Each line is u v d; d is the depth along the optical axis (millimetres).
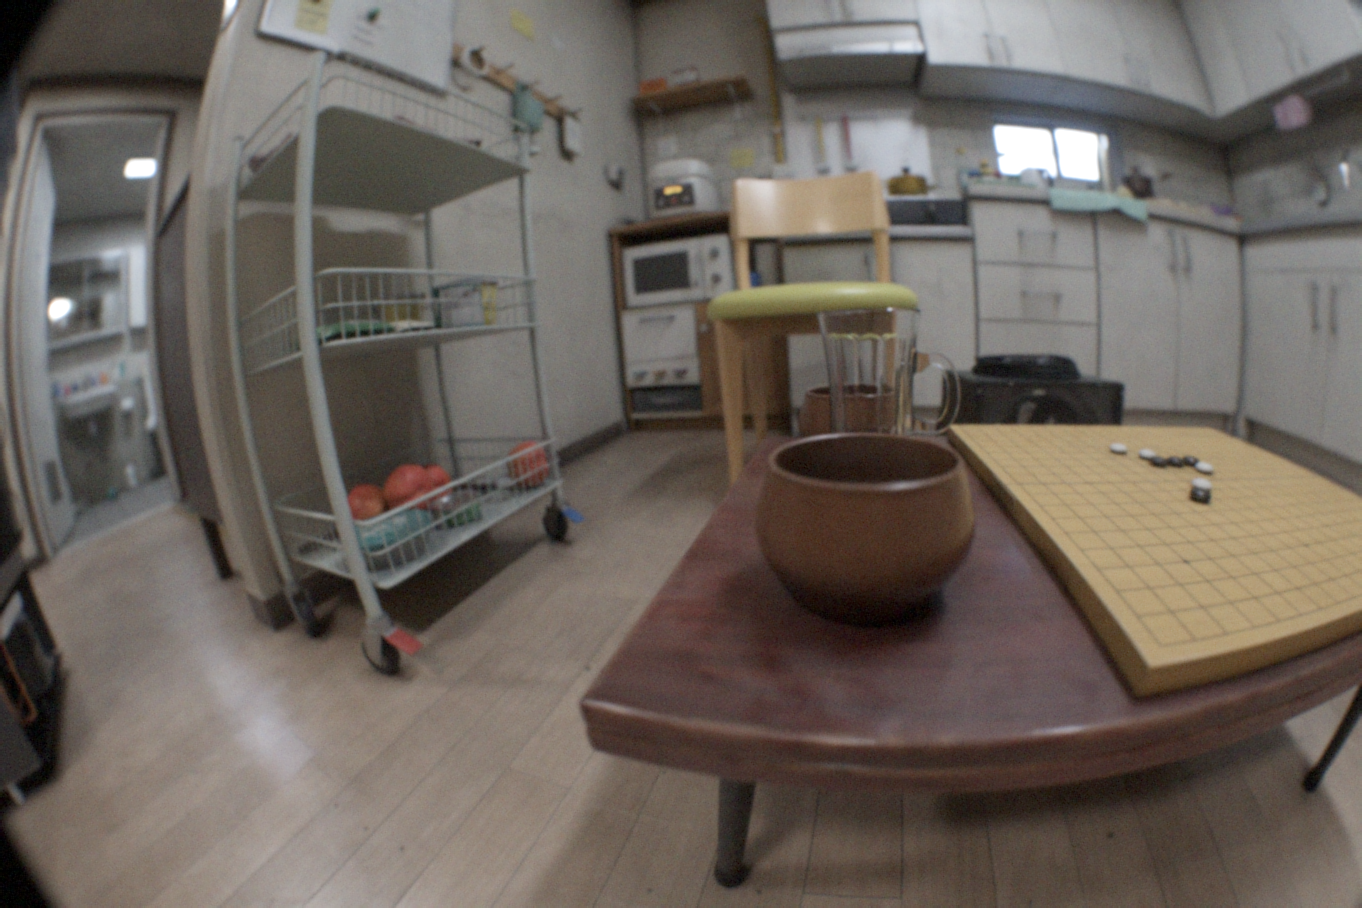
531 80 1191
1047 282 1268
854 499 190
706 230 1884
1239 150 1024
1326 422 624
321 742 372
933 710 154
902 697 164
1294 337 748
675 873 282
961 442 473
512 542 944
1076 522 249
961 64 1310
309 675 483
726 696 178
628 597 717
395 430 882
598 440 1750
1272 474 248
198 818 198
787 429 1810
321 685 468
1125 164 1417
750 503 391
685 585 269
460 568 830
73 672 252
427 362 965
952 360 1432
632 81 1893
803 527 202
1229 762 210
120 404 1746
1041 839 245
